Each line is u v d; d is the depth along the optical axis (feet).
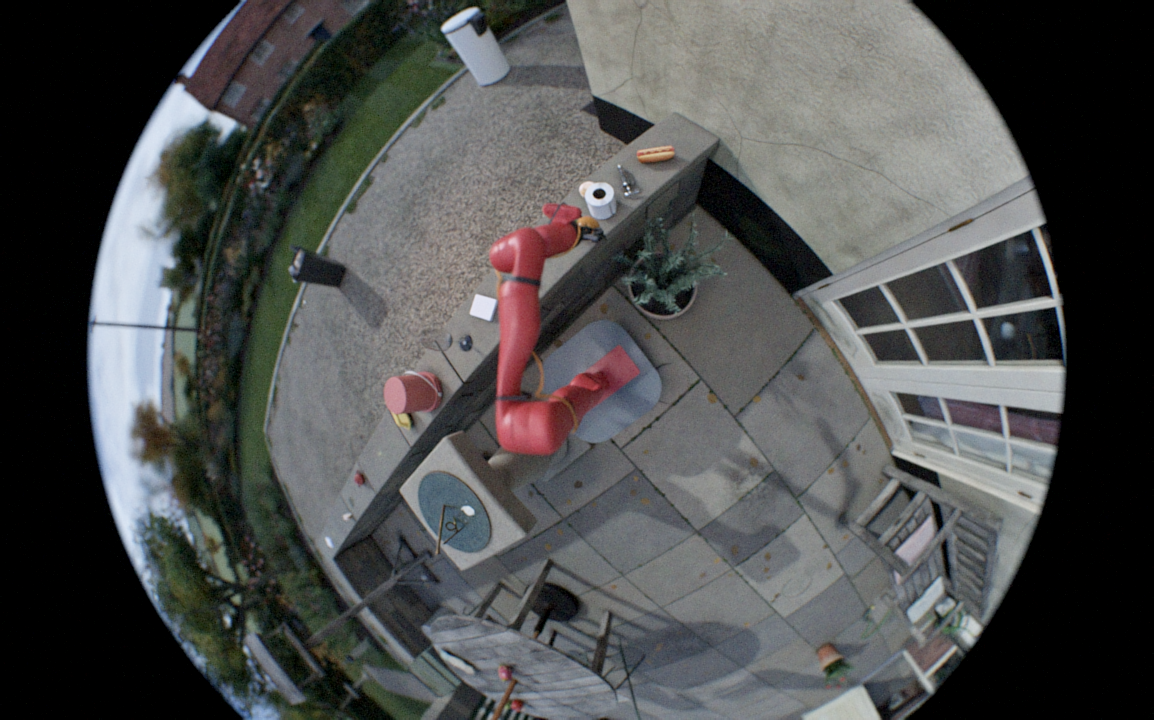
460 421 4.795
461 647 2.876
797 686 2.813
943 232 0.834
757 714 2.968
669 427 4.398
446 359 3.387
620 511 4.574
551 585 4.822
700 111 2.337
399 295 5.602
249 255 8.490
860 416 3.381
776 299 3.920
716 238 4.193
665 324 4.438
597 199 2.778
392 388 2.830
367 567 5.646
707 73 1.735
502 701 2.127
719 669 3.706
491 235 4.949
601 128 4.322
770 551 3.758
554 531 4.893
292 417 7.716
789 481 3.769
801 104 1.272
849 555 3.163
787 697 2.808
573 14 1.826
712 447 4.196
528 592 3.851
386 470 3.773
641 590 4.408
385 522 6.329
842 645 2.670
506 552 5.191
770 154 2.098
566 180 4.573
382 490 3.998
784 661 3.195
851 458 3.396
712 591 4.012
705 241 4.247
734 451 4.090
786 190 2.329
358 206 6.456
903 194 1.008
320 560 7.637
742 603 3.799
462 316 3.321
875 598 2.644
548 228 1.562
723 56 1.405
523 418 1.317
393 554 6.330
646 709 4.080
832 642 2.826
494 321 3.195
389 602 5.258
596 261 3.529
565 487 4.844
